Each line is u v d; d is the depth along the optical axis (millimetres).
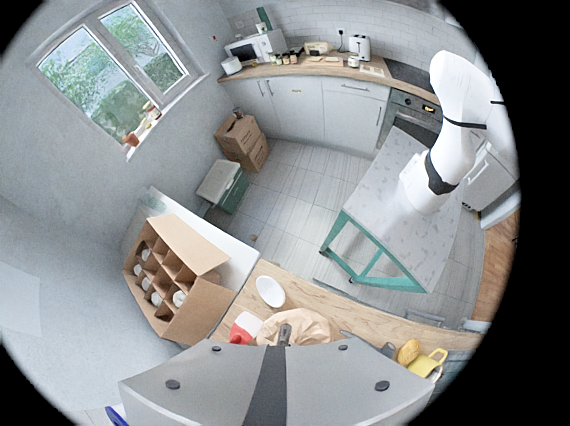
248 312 348
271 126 1575
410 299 568
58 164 495
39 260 266
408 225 254
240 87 1254
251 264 563
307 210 1299
